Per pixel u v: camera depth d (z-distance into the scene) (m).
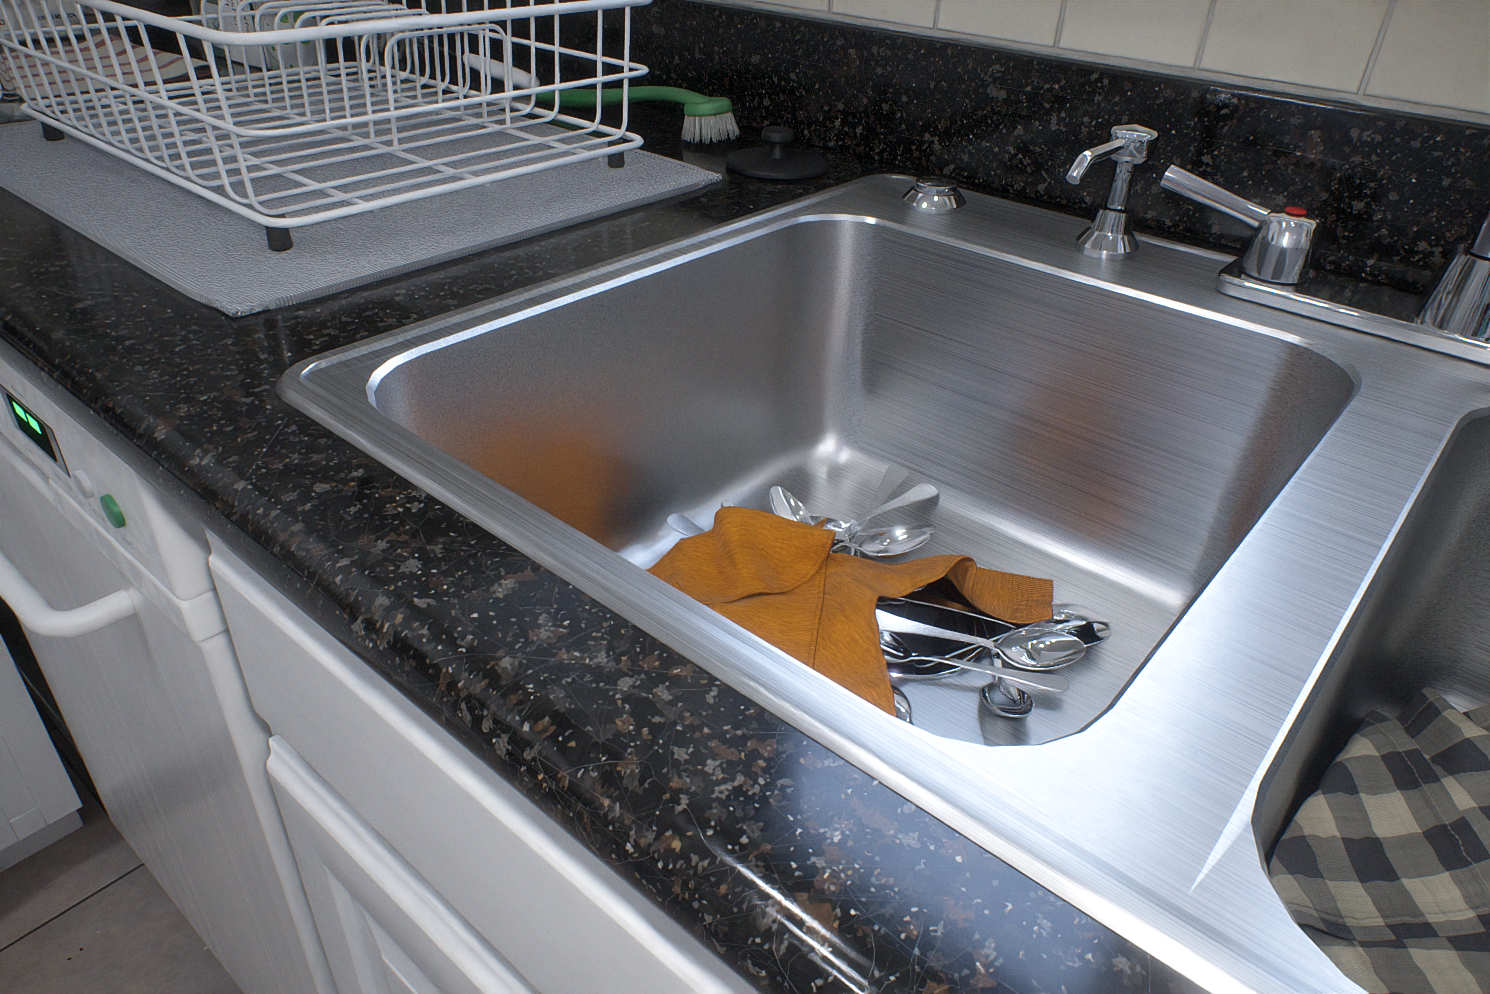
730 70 0.917
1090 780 0.286
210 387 0.470
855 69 0.833
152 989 1.164
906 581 0.637
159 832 0.985
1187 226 0.710
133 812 1.054
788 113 0.894
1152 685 0.320
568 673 0.319
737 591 0.632
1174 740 0.301
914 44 0.791
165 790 0.858
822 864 0.262
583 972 0.374
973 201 0.758
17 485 0.748
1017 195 0.785
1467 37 0.582
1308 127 0.638
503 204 0.702
